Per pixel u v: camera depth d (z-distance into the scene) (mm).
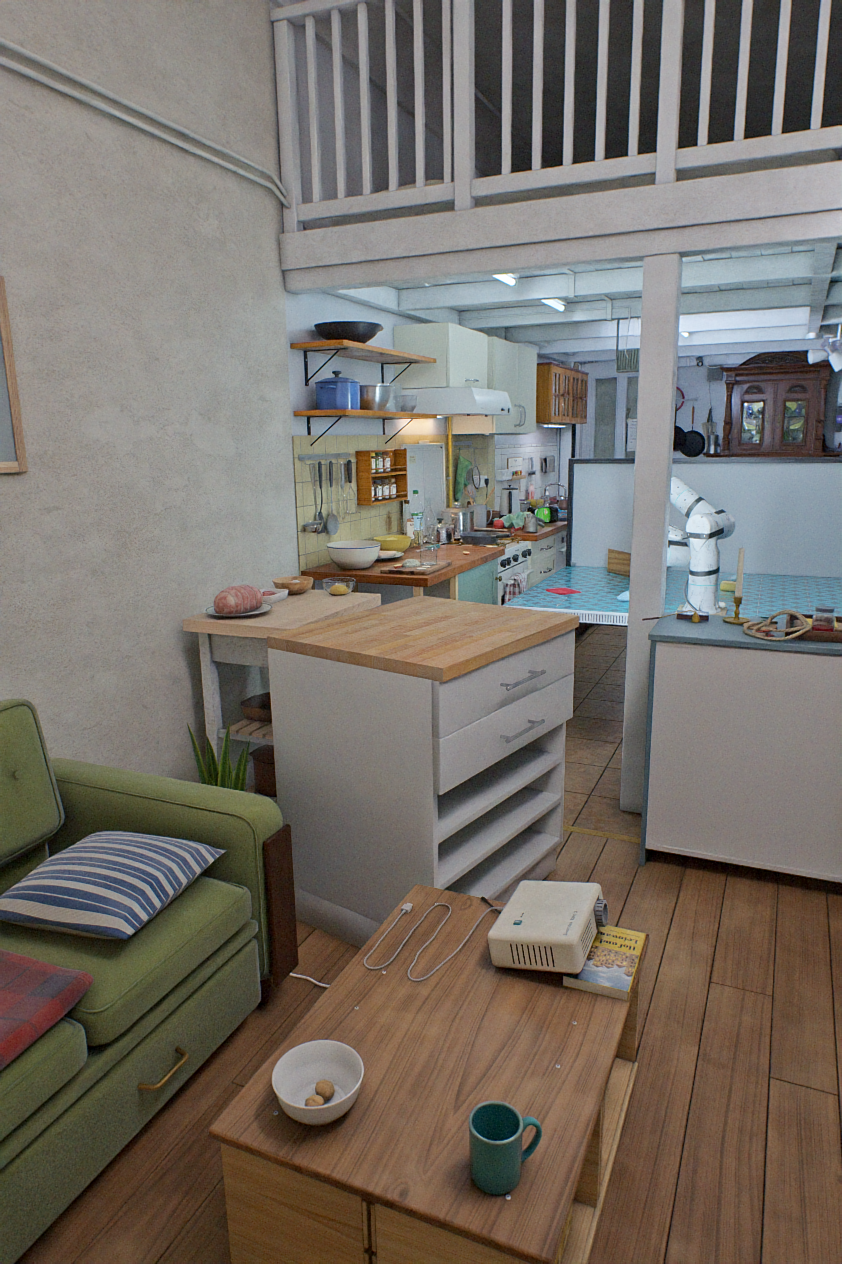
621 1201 1658
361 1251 1265
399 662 2179
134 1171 1744
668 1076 1981
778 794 2718
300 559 3746
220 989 1966
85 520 2595
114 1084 1656
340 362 3944
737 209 2731
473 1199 1199
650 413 3002
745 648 2656
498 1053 1484
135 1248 1577
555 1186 1218
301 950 2493
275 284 3415
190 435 3012
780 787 2711
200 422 3056
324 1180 1247
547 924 1690
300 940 2544
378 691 2245
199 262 2981
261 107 3235
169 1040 1804
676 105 2755
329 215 3340
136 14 2616
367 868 2410
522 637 2405
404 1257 1231
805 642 2612
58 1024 1572
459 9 2958
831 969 2371
